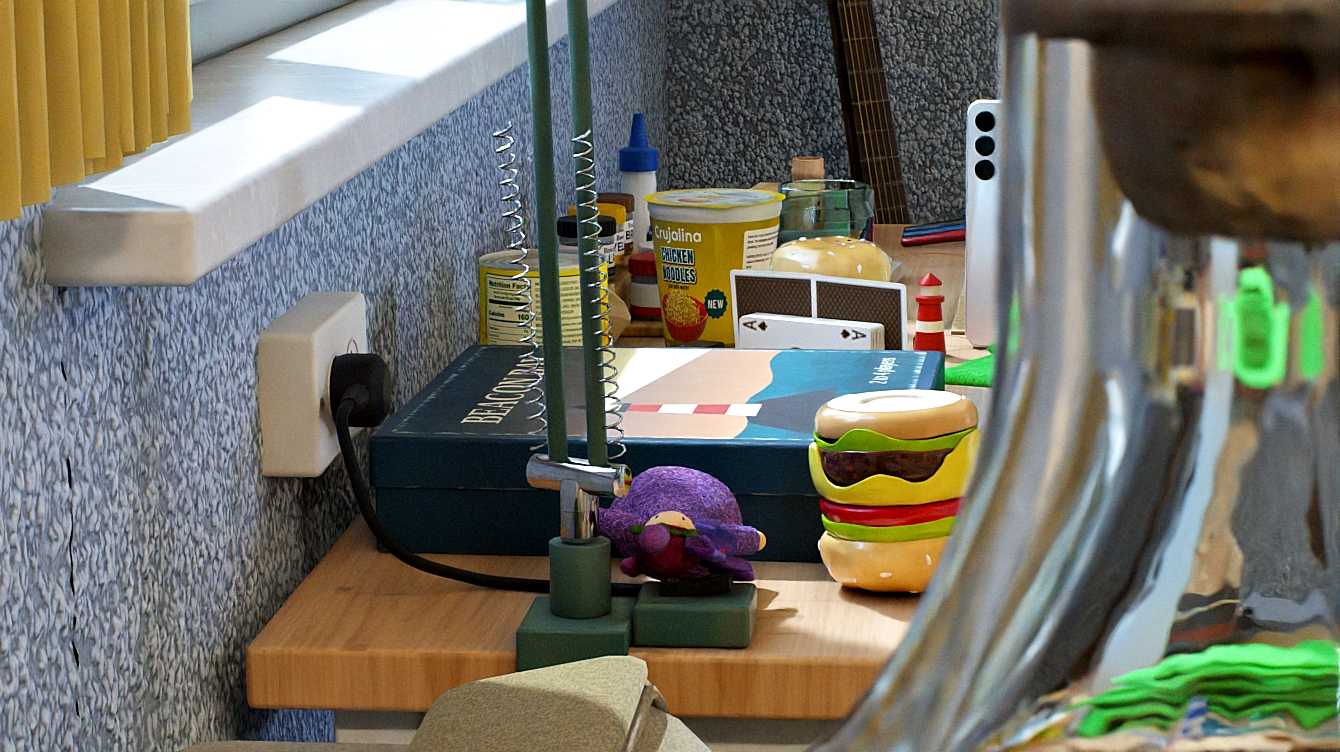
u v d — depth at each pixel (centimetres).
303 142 149.8
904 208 339.5
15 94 101.0
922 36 359.3
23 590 126.7
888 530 160.3
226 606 160.3
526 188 258.5
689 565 156.0
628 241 248.5
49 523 130.5
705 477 165.1
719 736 157.1
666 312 224.8
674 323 224.3
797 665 152.6
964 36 358.8
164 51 119.4
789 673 152.7
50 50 108.0
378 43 198.6
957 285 255.5
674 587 155.2
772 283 204.3
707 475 165.5
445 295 220.8
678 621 153.8
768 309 204.9
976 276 228.0
